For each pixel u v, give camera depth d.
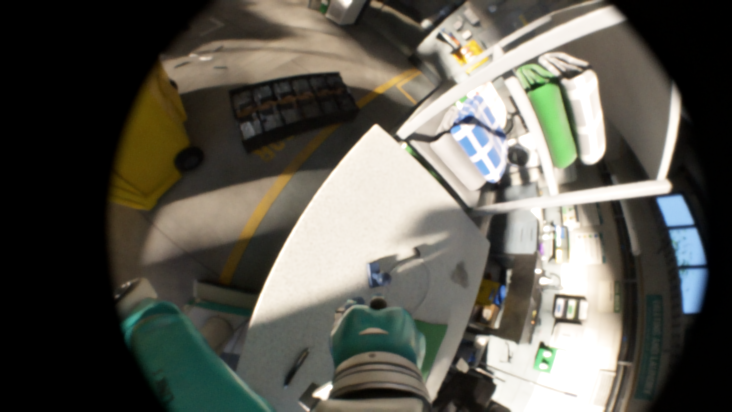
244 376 0.164
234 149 0.683
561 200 0.402
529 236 1.825
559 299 1.466
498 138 0.587
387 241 0.419
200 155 0.478
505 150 0.617
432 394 0.482
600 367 0.677
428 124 0.585
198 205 0.538
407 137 0.516
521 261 1.726
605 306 0.979
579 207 1.775
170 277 0.367
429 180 0.528
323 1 0.748
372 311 0.118
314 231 0.312
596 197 0.306
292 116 0.831
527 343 1.502
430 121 0.595
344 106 1.074
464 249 0.623
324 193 0.329
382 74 1.483
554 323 1.395
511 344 1.659
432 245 0.515
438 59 1.662
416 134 0.538
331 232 0.335
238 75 0.579
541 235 1.823
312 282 0.300
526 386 1.162
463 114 0.489
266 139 0.775
